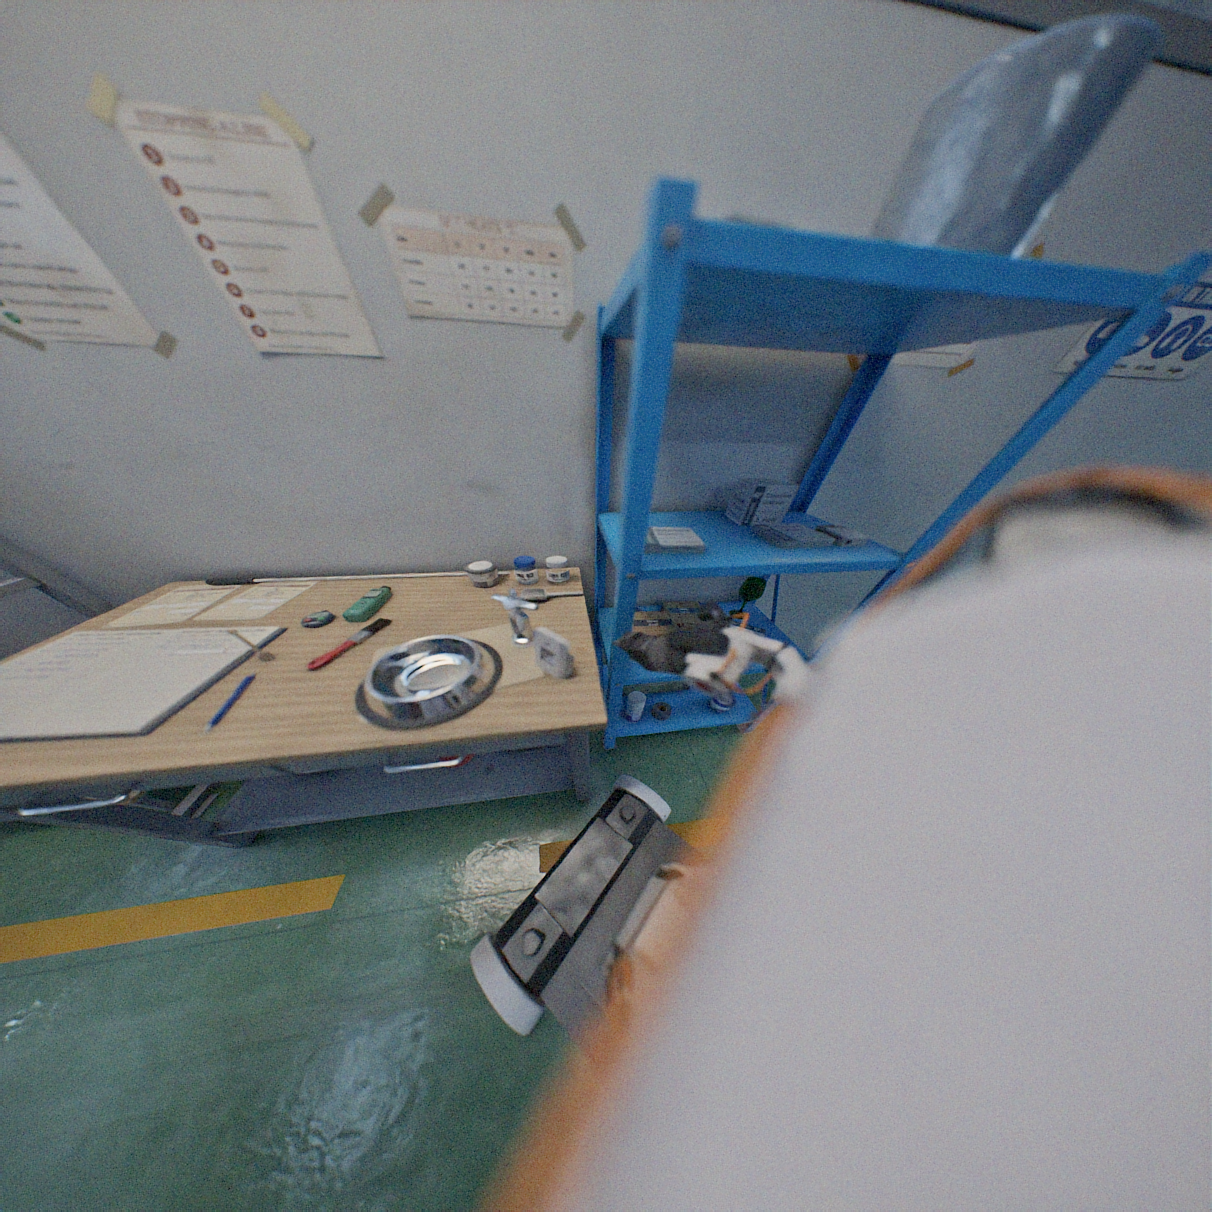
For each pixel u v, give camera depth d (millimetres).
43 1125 581
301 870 907
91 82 385
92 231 461
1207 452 1045
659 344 333
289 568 913
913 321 442
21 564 733
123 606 765
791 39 423
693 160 484
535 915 714
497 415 700
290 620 736
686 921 77
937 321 439
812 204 533
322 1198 535
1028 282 339
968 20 430
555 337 616
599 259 547
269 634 672
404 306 558
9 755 444
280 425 661
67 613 926
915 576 199
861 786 52
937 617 84
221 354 572
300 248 496
